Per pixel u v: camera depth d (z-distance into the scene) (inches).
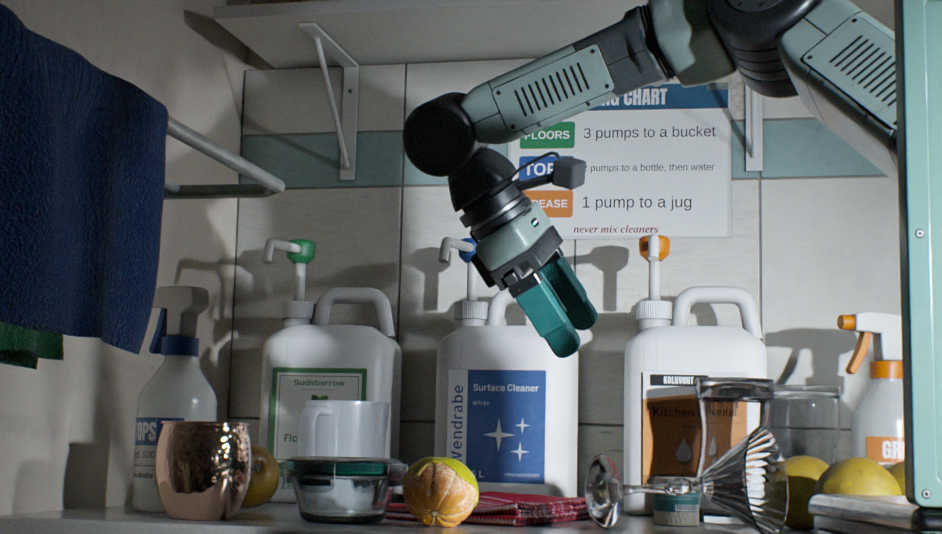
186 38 69.21
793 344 67.75
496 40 70.14
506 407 64.22
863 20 39.94
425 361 71.93
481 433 64.35
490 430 64.26
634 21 45.05
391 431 67.40
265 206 75.26
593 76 45.86
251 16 67.31
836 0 40.99
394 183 73.77
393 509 53.80
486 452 64.16
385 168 74.01
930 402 28.52
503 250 47.68
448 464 49.14
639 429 62.72
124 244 30.92
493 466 63.97
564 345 47.96
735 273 68.88
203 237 71.13
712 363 62.44
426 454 71.17
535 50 71.73
